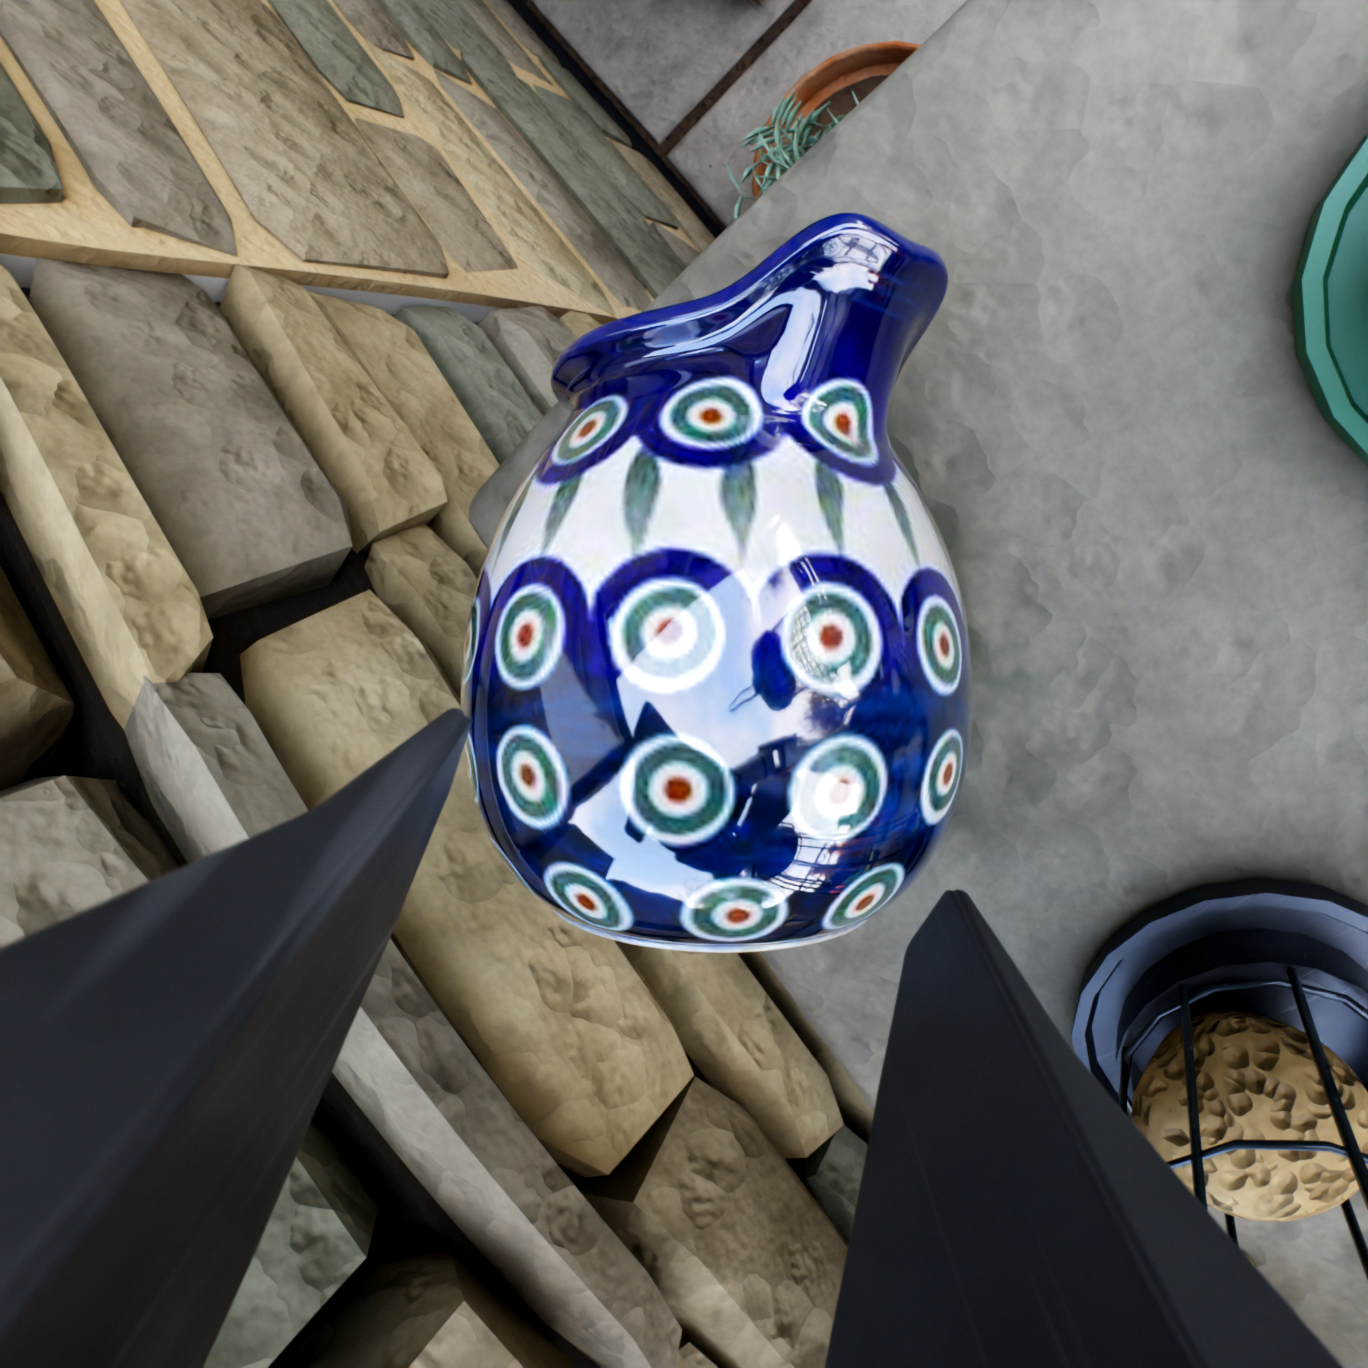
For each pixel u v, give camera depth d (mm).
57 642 212
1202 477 166
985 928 89
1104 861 207
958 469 195
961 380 187
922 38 748
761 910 133
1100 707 196
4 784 197
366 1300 184
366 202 397
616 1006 268
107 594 194
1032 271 170
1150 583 180
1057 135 156
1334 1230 201
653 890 132
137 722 204
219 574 243
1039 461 184
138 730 205
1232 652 174
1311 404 149
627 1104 254
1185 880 196
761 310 135
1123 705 192
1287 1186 144
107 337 240
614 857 131
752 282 131
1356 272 132
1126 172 152
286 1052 55
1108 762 199
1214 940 186
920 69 164
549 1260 194
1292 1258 210
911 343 152
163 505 233
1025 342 176
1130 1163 59
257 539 254
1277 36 131
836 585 128
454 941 238
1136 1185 57
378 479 305
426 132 524
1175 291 155
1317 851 176
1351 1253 200
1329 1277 206
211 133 335
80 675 210
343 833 61
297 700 242
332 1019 68
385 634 277
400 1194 212
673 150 933
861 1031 268
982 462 191
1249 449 159
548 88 845
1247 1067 153
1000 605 201
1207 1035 167
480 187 530
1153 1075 172
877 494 138
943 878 234
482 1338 171
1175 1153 156
